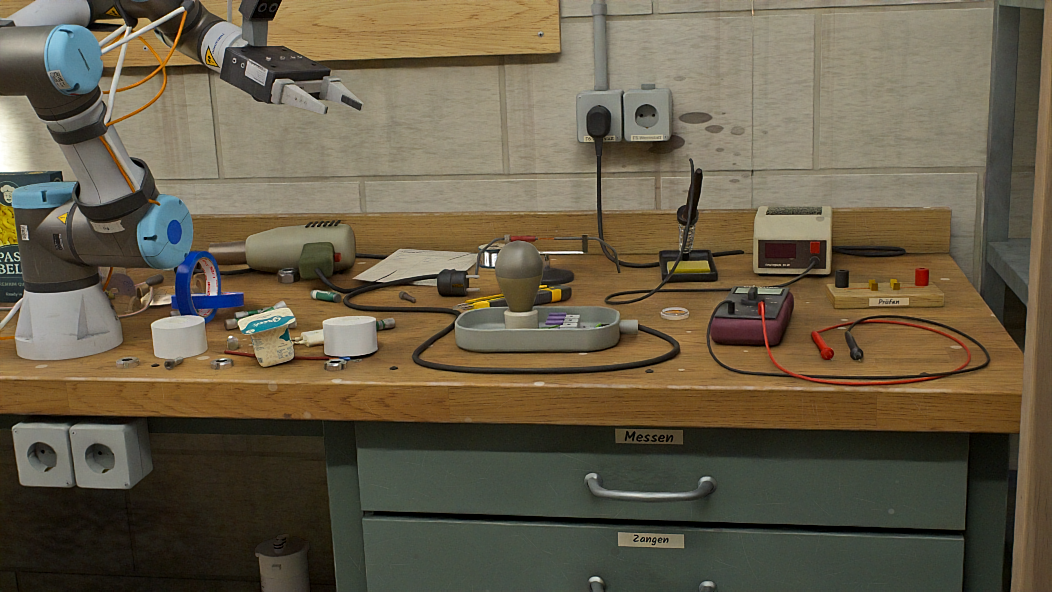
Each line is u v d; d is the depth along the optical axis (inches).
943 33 74.50
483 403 54.13
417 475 56.80
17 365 59.54
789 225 70.62
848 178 77.39
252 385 55.77
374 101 81.31
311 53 80.14
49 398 57.67
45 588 94.76
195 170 84.49
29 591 95.07
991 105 72.82
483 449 55.95
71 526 93.07
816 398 51.61
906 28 74.78
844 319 61.66
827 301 65.24
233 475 89.75
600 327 57.59
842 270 65.28
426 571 57.92
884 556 54.03
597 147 76.54
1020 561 27.11
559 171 80.36
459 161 81.34
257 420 58.58
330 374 56.08
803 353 56.32
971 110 75.30
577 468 55.41
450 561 57.59
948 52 74.71
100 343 61.05
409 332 62.54
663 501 53.26
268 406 55.90
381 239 81.09
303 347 60.62
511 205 81.43
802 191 78.06
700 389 52.35
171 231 58.77
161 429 59.55
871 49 75.40
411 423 56.22
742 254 77.36
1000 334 58.02
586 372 54.69
